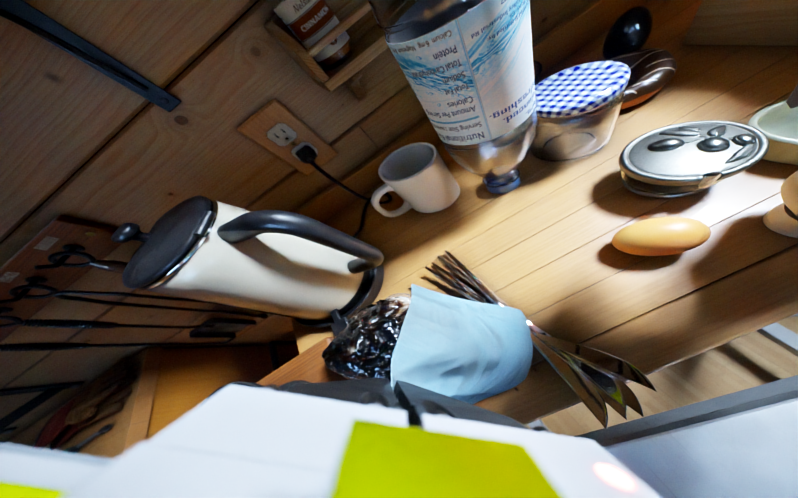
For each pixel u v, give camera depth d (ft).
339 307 1.020
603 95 0.714
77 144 0.883
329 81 0.851
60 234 1.051
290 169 1.270
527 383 0.708
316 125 1.144
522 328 0.683
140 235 0.679
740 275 0.618
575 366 0.653
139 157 0.985
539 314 0.779
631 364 0.630
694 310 0.626
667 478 0.575
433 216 1.180
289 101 1.026
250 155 1.139
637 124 0.935
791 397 0.560
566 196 0.926
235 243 0.678
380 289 1.105
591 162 0.946
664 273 0.688
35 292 1.222
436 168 0.945
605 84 0.729
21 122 0.790
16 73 0.711
